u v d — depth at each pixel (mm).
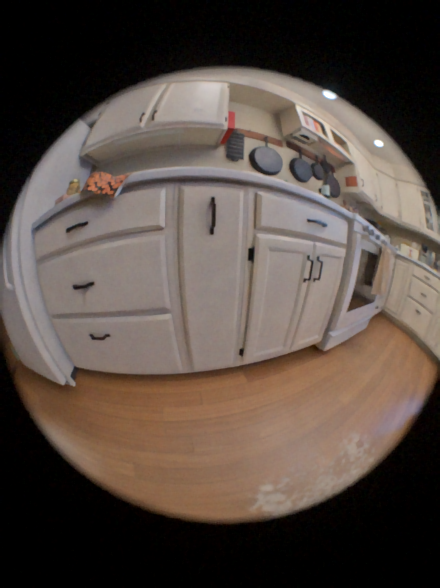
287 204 442
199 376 750
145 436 369
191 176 339
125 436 330
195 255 452
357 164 640
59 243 277
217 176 353
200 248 447
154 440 364
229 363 677
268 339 676
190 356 610
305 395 598
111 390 540
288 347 738
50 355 313
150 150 618
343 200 1117
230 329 594
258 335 648
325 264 596
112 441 271
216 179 377
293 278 576
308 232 504
